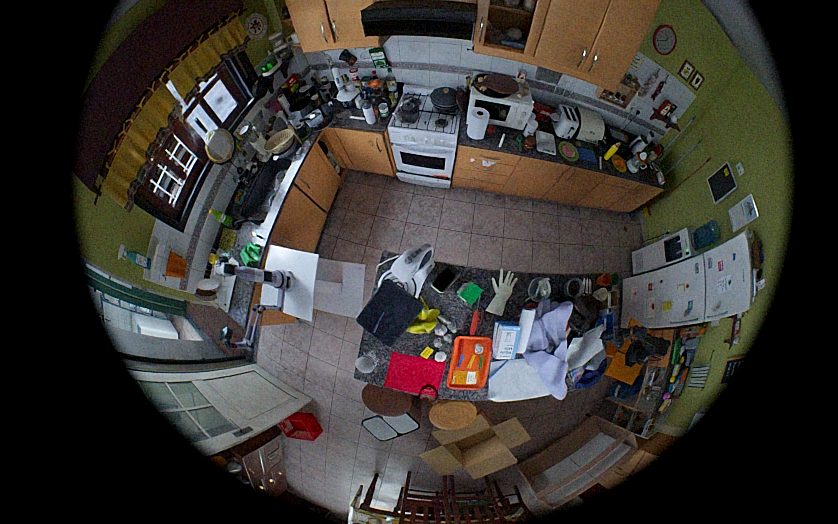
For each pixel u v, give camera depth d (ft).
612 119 5.045
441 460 1.785
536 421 2.883
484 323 2.815
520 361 2.385
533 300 2.839
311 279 3.335
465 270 3.298
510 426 2.432
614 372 1.855
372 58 5.120
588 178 5.050
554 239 6.370
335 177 6.524
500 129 5.111
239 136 3.821
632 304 4.103
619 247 5.974
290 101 5.120
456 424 2.107
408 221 6.787
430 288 3.144
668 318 2.309
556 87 4.872
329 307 5.182
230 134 3.260
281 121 4.869
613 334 1.892
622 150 4.717
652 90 3.552
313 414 2.919
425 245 2.546
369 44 3.967
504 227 6.662
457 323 2.832
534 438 2.394
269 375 3.339
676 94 3.117
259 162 4.612
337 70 4.565
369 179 7.595
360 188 7.399
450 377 2.299
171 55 1.105
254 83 3.878
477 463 1.640
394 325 2.630
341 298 5.371
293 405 2.501
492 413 3.349
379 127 5.124
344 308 5.213
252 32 3.189
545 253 6.137
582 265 5.801
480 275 3.247
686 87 2.700
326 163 5.862
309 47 4.056
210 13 1.514
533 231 6.556
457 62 5.006
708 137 2.744
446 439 2.336
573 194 5.930
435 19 2.804
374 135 5.281
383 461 2.006
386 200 7.168
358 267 5.919
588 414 2.436
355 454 2.066
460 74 5.323
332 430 2.641
